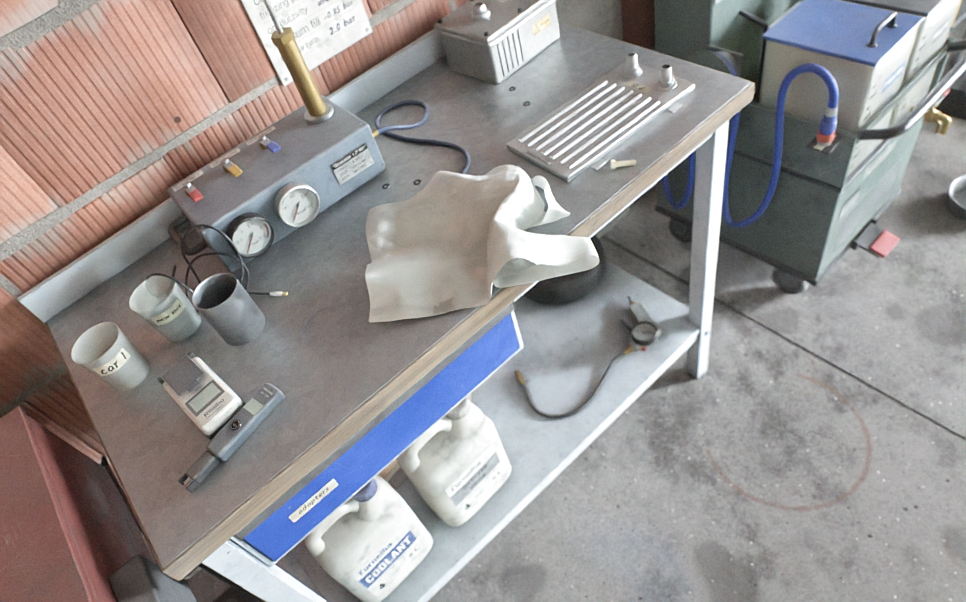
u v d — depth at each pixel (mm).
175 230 1051
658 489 1562
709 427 1632
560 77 1193
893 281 1777
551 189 1000
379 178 1120
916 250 1824
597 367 1548
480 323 897
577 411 1476
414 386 884
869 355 1655
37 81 935
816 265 1627
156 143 1090
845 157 1364
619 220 2149
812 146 1342
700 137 1032
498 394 1563
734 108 1057
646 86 1095
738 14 1456
